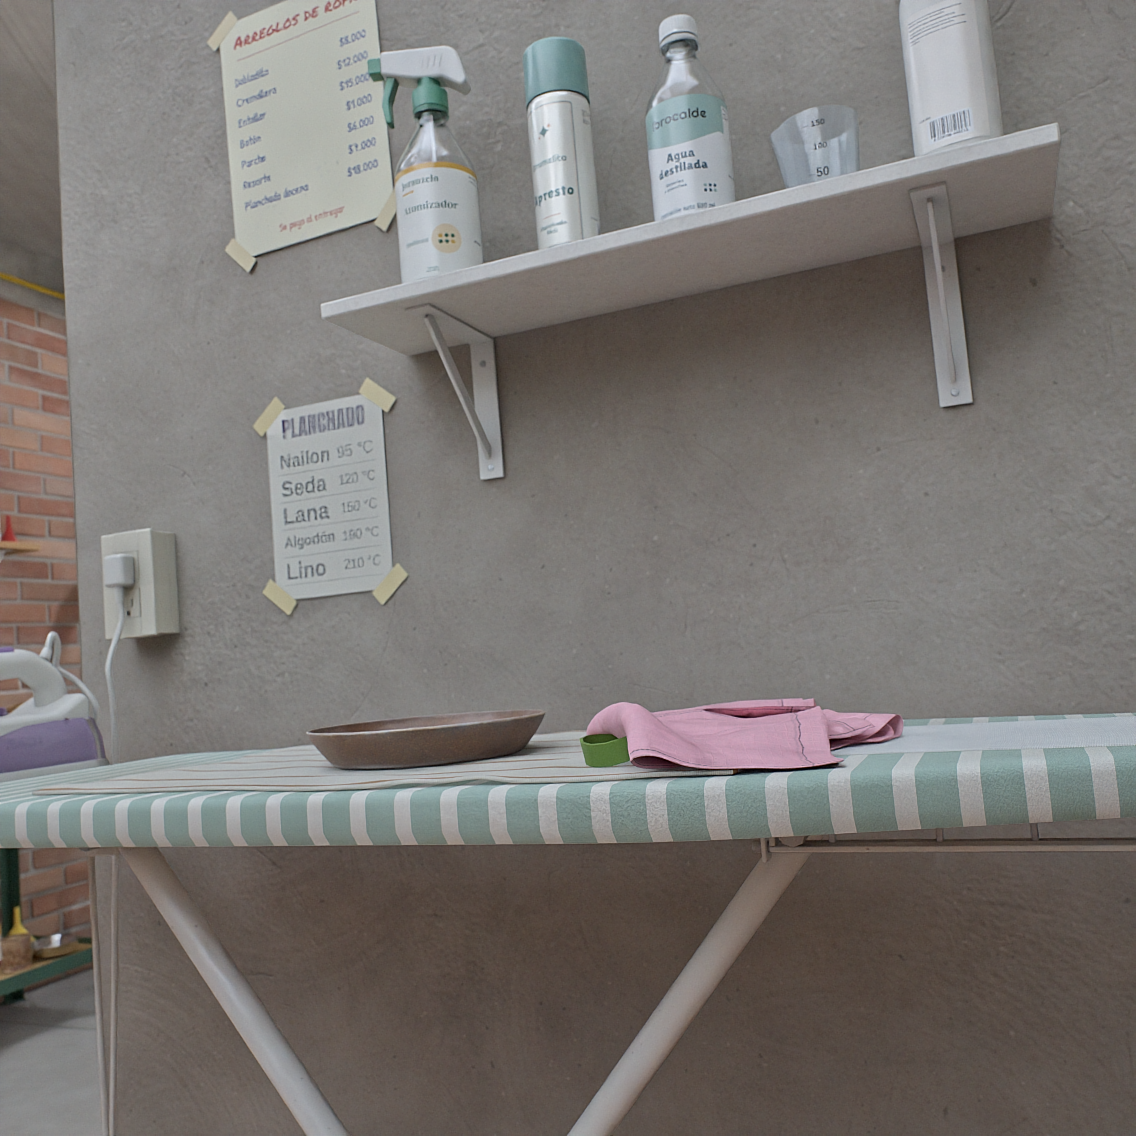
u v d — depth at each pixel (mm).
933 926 880
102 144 1289
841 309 932
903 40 835
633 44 1020
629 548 1000
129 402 1253
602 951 990
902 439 906
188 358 1221
